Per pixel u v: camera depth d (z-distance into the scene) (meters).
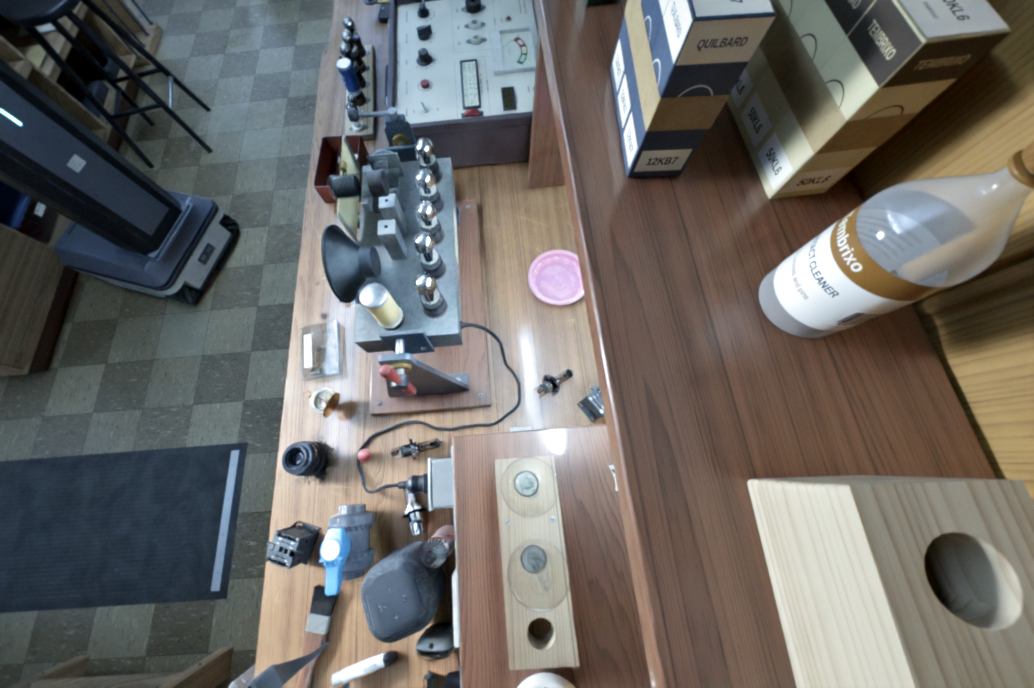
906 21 0.159
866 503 0.132
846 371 0.207
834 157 0.214
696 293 0.227
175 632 1.249
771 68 0.231
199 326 1.616
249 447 1.435
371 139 0.864
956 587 0.137
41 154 1.044
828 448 0.195
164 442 1.460
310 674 0.530
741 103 0.260
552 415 0.639
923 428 0.196
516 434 0.451
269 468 1.405
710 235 0.240
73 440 1.483
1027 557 0.124
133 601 1.285
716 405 0.205
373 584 0.458
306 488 0.623
